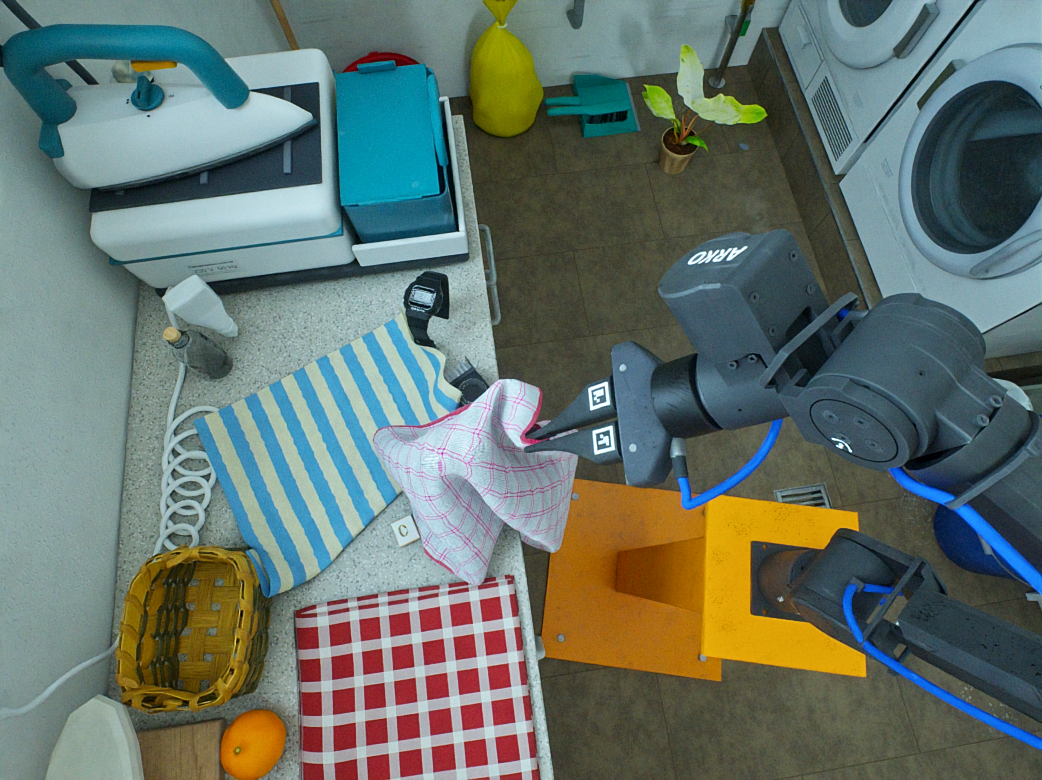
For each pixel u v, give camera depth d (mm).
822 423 284
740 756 1333
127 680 503
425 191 613
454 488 509
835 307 292
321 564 609
